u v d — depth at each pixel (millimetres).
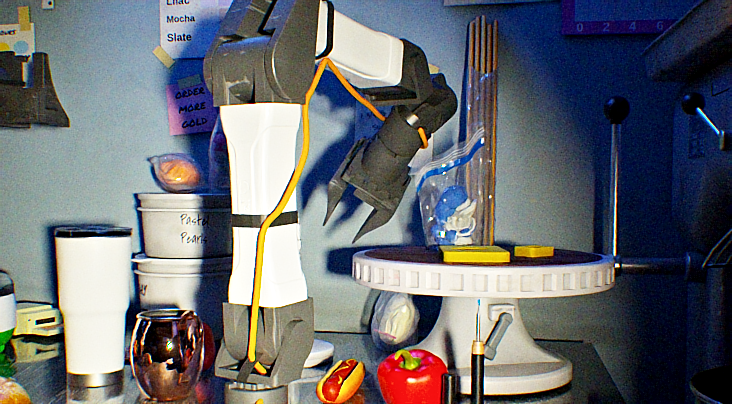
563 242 1451
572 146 1441
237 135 756
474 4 1460
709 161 1097
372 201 1037
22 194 1631
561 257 1052
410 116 972
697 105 1014
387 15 1488
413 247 1215
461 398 988
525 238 1462
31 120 1117
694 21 1017
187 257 1328
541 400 981
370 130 1501
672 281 1422
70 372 1036
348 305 1524
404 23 1484
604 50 1425
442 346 1061
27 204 1630
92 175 1603
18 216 1634
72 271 1013
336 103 1512
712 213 1144
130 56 1578
